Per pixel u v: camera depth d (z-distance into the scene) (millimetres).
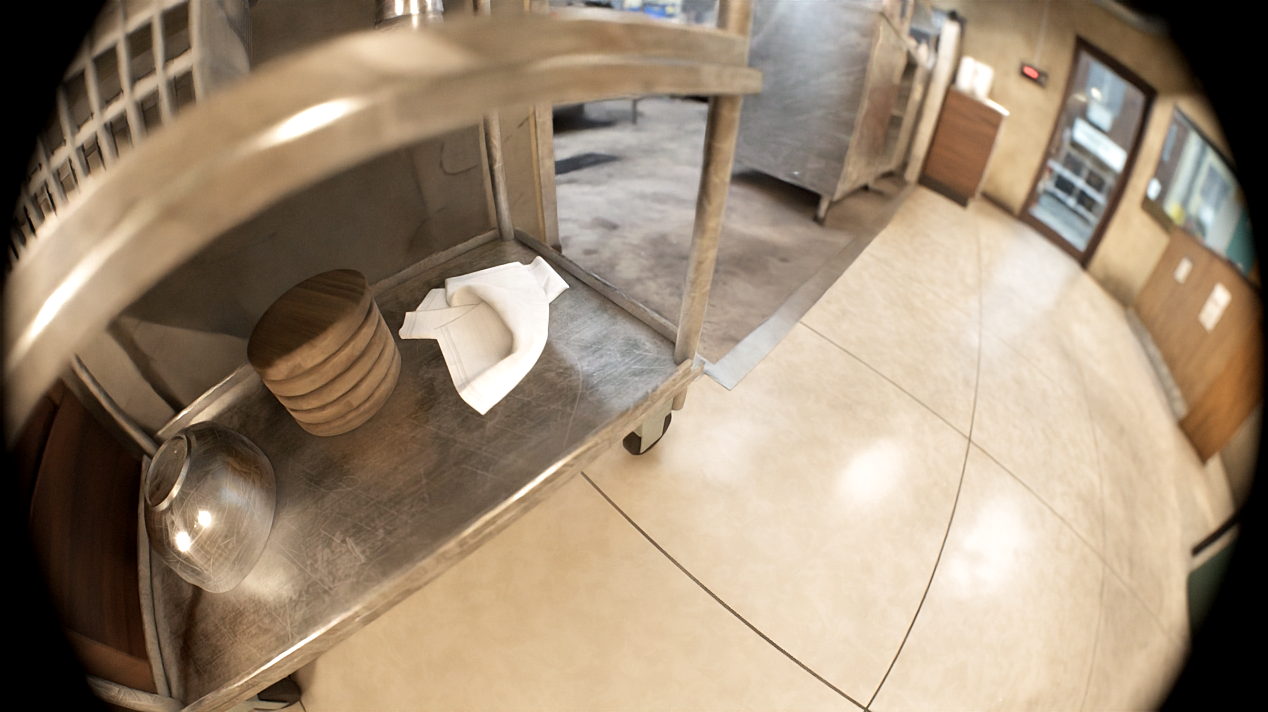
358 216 482
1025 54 1277
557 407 393
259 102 57
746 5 175
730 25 187
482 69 107
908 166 2027
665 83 170
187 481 171
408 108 97
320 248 456
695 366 441
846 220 1306
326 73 68
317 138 79
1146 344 934
